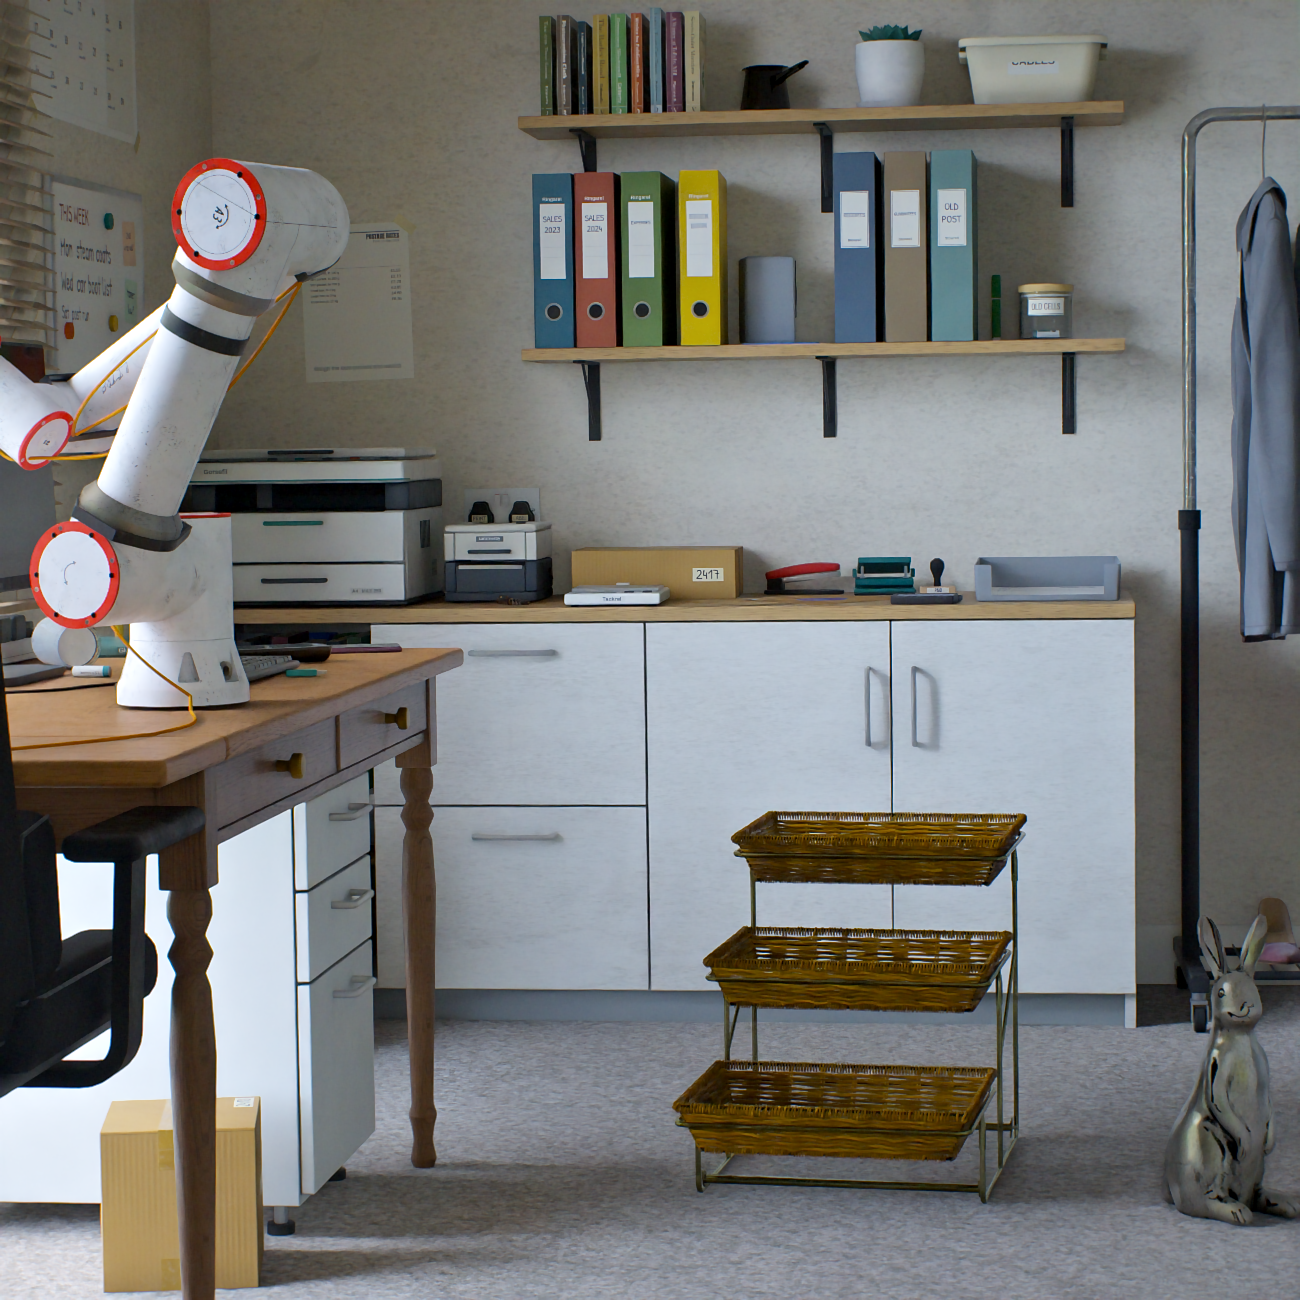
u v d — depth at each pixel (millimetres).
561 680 5660
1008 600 5639
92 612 3462
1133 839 5556
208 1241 3370
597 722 5657
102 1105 4214
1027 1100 5008
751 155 6043
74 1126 4220
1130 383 5986
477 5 6087
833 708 5604
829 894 5627
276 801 3678
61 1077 3122
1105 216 5971
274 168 3401
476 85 6097
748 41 6029
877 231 5860
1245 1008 4184
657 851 5659
